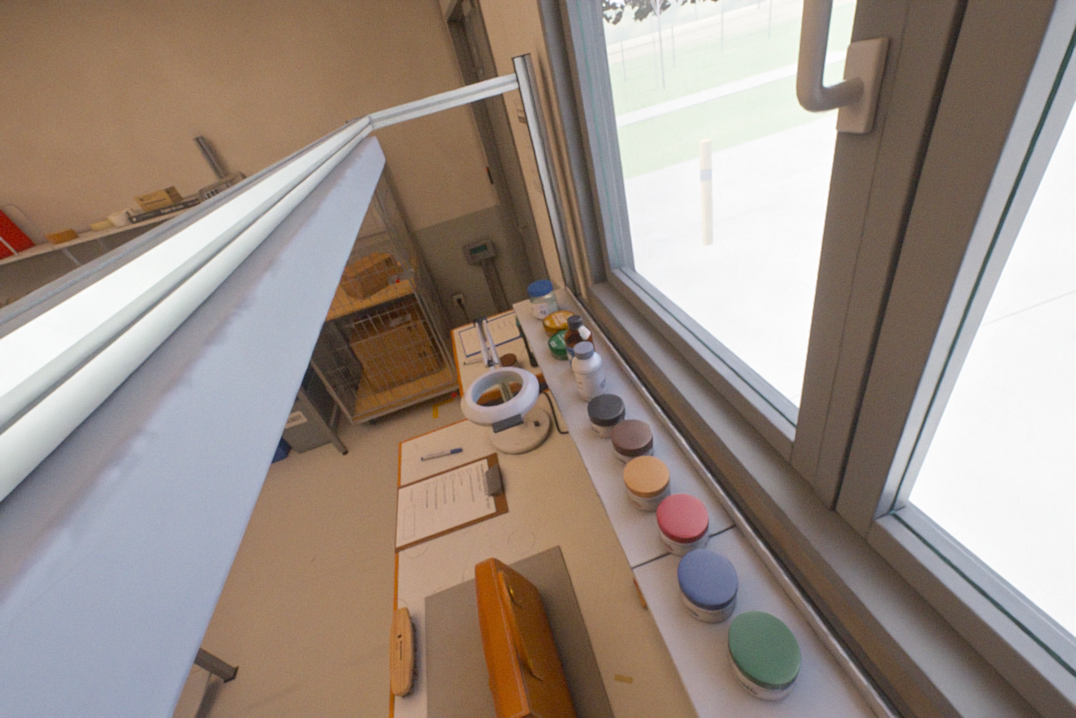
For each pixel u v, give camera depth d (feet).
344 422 10.513
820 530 1.736
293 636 6.448
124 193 8.335
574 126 3.172
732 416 2.313
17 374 0.359
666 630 1.749
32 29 6.997
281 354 0.632
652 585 1.901
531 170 5.024
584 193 3.448
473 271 10.968
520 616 2.566
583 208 3.509
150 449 0.367
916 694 1.560
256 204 0.886
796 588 1.817
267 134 8.434
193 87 7.818
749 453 2.103
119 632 0.298
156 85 7.685
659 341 2.993
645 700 2.550
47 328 0.394
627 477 2.183
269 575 7.419
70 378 0.398
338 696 5.656
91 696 0.271
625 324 3.258
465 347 5.933
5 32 6.935
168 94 7.782
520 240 10.059
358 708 5.492
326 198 1.143
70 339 0.411
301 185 1.198
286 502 8.749
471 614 3.170
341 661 6.000
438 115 9.026
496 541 3.627
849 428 1.514
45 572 0.270
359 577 6.995
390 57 8.324
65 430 0.379
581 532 3.520
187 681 5.948
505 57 4.373
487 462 4.358
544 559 3.389
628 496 2.226
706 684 1.581
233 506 0.436
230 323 0.541
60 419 0.378
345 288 8.917
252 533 8.282
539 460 4.241
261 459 0.505
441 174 9.623
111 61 7.401
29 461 0.346
